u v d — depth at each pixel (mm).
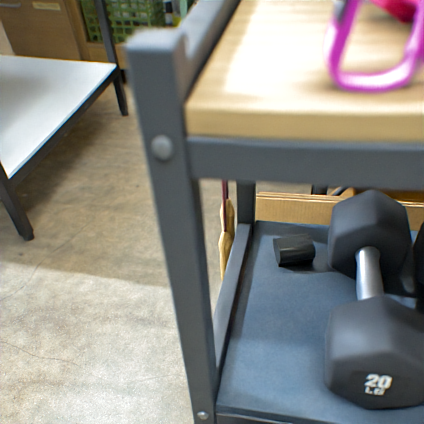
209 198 1664
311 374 536
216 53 320
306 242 665
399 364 429
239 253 685
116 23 2510
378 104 249
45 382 1104
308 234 679
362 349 434
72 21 2242
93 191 1723
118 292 1320
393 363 430
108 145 1986
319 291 636
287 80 281
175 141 276
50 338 1204
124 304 1283
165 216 320
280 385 526
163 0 2420
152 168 293
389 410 500
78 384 1095
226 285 635
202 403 512
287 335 580
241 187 694
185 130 273
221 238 770
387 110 244
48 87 1846
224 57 314
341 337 459
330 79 278
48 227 1564
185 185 298
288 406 507
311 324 592
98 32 2269
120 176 1797
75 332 1215
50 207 1652
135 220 1579
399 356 424
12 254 1464
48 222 1585
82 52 2332
